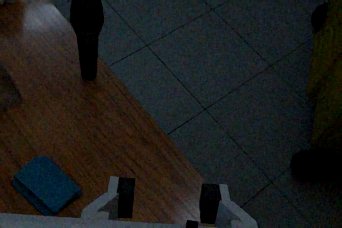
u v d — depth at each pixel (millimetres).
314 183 1767
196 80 1927
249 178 1739
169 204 707
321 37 1806
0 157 706
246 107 1896
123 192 244
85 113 764
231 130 1831
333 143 1560
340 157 1622
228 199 247
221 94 1910
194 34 2049
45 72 792
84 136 743
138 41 1986
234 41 2062
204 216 252
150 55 1958
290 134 1861
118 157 734
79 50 724
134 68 1913
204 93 1901
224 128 1831
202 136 1799
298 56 2071
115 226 207
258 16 2158
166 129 1792
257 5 2193
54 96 772
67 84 787
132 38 1989
